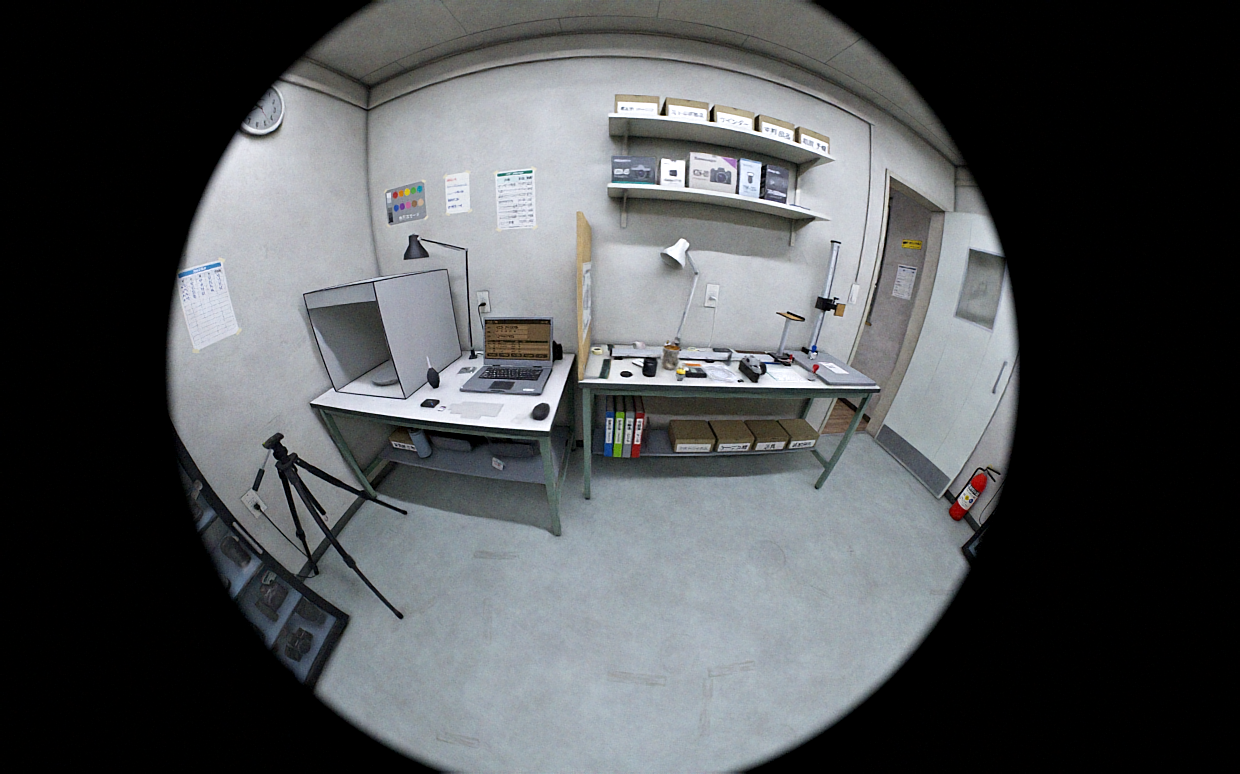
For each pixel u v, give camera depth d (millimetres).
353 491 834
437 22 512
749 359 1025
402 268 1286
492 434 881
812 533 1030
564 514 1266
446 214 1155
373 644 551
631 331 1389
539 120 951
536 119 949
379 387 1034
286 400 761
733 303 1282
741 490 1368
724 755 284
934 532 733
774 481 1401
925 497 973
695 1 466
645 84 848
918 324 1219
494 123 955
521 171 1062
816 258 1127
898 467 1287
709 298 1275
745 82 780
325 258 912
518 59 787
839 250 1086
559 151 1018
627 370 1106
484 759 289
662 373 1081
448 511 1222
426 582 856
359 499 1139
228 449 461
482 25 605
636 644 704
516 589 895
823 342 1328
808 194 989
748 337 1357
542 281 1298
